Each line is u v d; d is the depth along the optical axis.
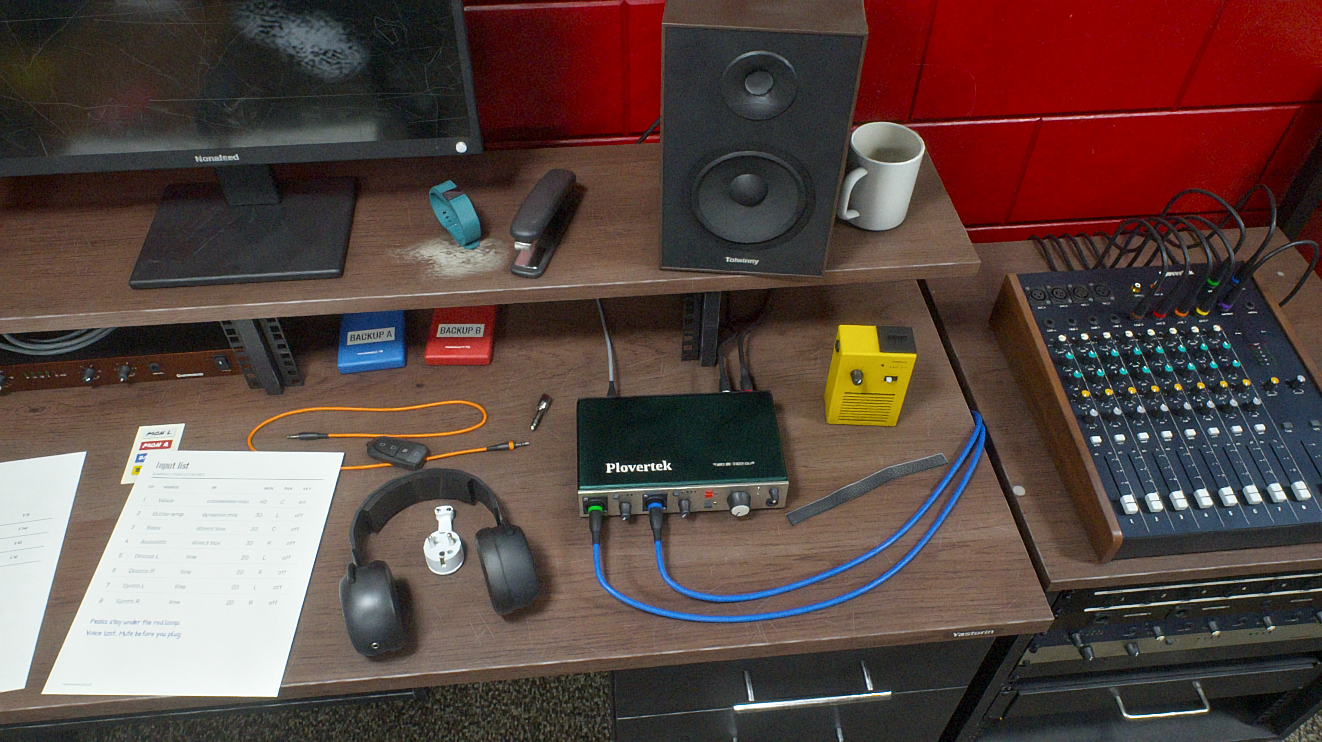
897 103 1.386
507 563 0.906
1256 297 1.238
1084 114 1.432
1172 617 1.192
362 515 0.995
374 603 0.877
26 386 1.138
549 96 1.323
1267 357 1.182
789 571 0.993
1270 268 1.404
